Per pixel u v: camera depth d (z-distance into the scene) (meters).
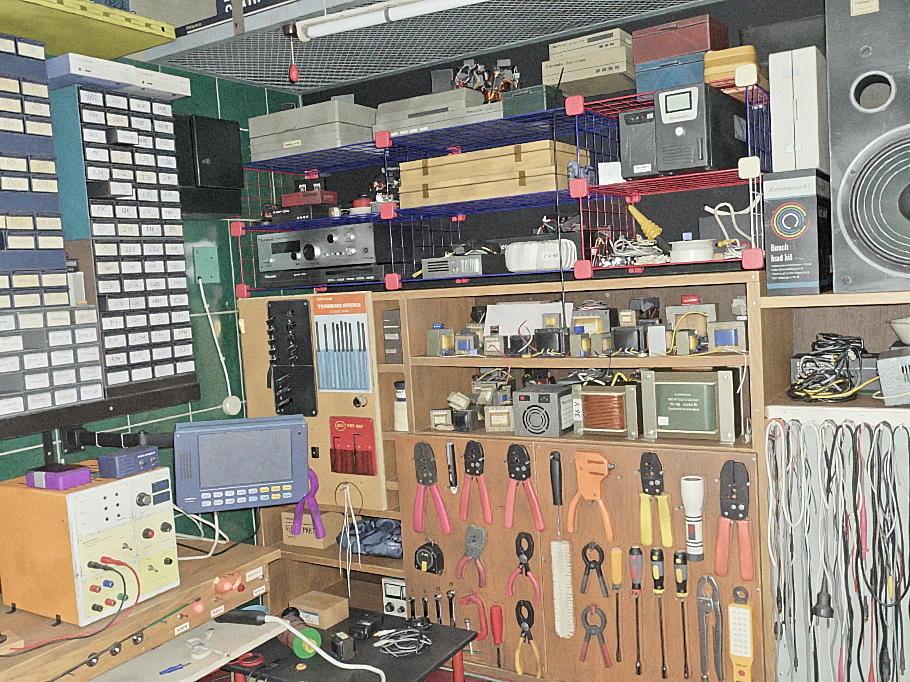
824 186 1.719
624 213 2.092
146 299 2.019
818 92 1.627
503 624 2.059
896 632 1.553
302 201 2.367
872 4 1.544
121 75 1.880
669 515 1.797
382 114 2.159
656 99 1.677
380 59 2.345
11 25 1.757
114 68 1.864
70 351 1.843
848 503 1.614
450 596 2.130
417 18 2.008
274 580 2.535
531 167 1.941
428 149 2.296
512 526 2.007
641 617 1.865
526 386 2.276
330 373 2.268
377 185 2.404
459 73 2.101
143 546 1.682
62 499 1.557
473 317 2.349
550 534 1.965
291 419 1.827
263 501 1.828
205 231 2.379
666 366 1.802
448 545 2.122
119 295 1.907
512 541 2.021
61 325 1.868
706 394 1.793
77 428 2.008
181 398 2.090
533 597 2.006
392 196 2.237
